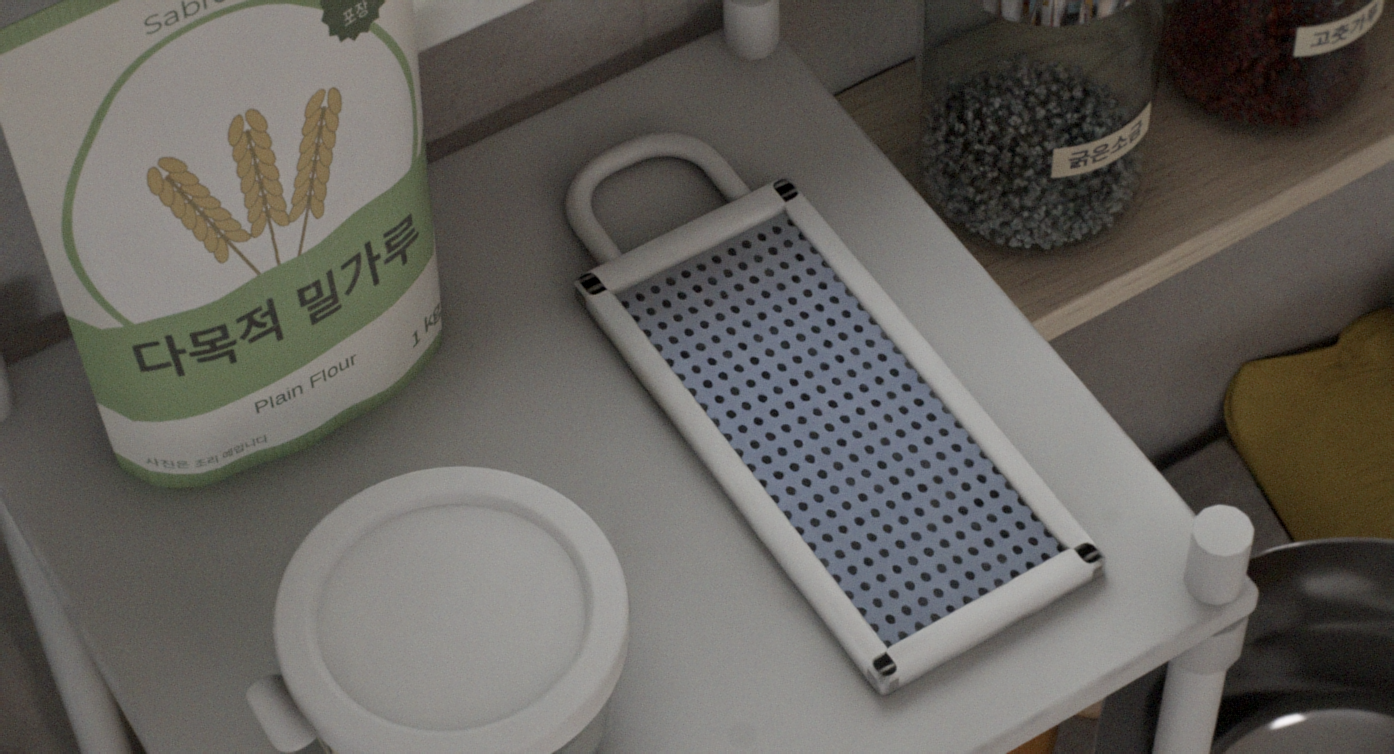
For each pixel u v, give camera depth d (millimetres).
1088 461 1131
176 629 1101
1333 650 1612
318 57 1035
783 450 1138
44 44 976
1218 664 1117
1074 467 1129
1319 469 1745
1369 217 1709
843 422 1145
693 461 1137
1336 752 1625
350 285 1100
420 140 1095
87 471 1144
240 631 1099
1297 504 1731
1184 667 1121
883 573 1096
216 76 1019
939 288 1181
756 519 1110
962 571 1096
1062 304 1289
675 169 1221
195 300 1064
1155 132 1344
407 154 1086
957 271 1185
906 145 1344
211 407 1102
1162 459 1774
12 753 1376
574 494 1130
